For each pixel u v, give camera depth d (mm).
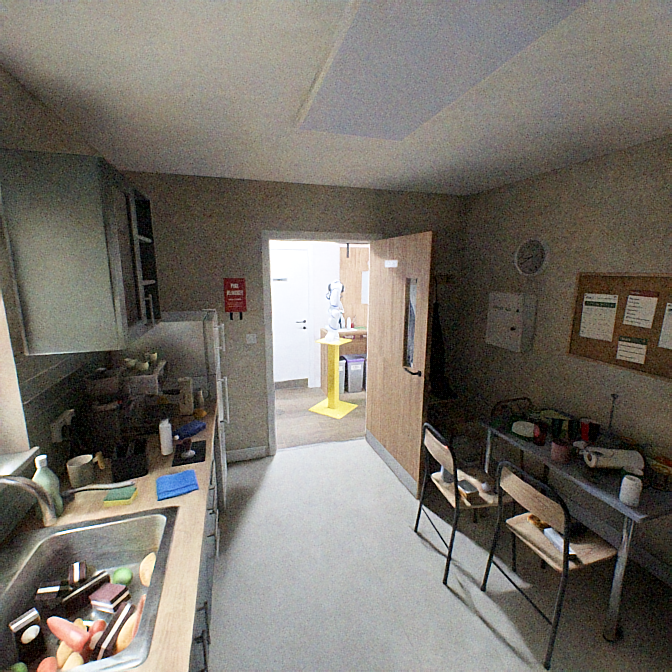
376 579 1941
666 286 1845
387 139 1794
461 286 3509
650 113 1568
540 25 951
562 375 2478
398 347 2732
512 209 2836
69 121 1662
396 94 1329
